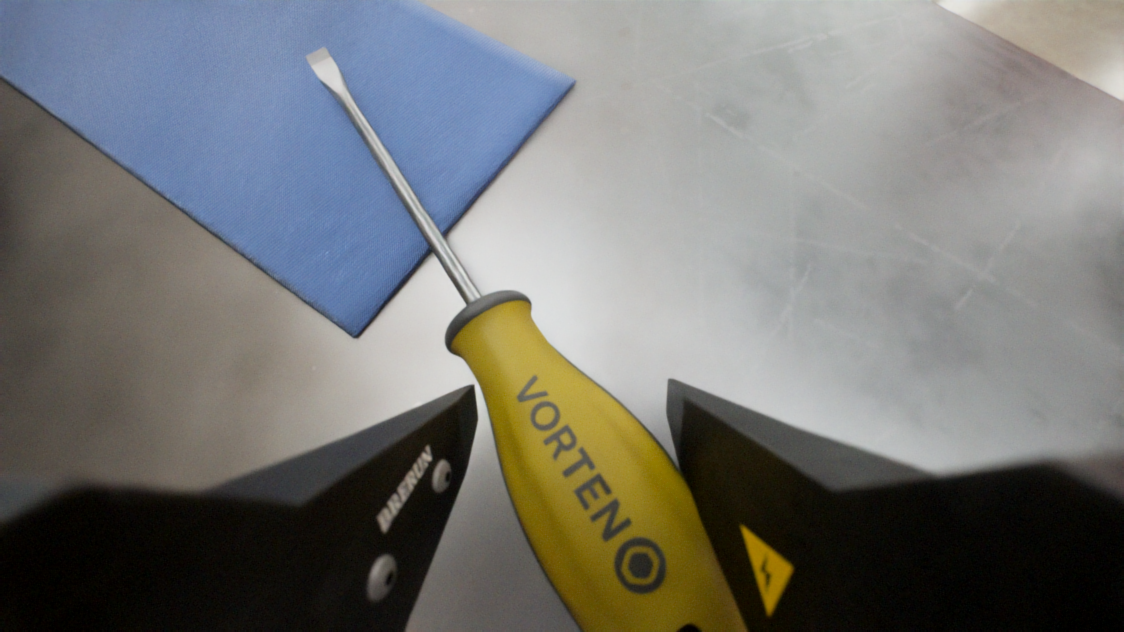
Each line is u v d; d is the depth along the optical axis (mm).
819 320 123
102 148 151
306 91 153
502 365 93
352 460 58
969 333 121
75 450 120
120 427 121
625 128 146
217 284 134
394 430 69
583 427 83
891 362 119
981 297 124
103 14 169
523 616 104
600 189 139
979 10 1209
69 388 126
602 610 75
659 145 144
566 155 144
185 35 164
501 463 90
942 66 149
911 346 120
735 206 136
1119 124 140
